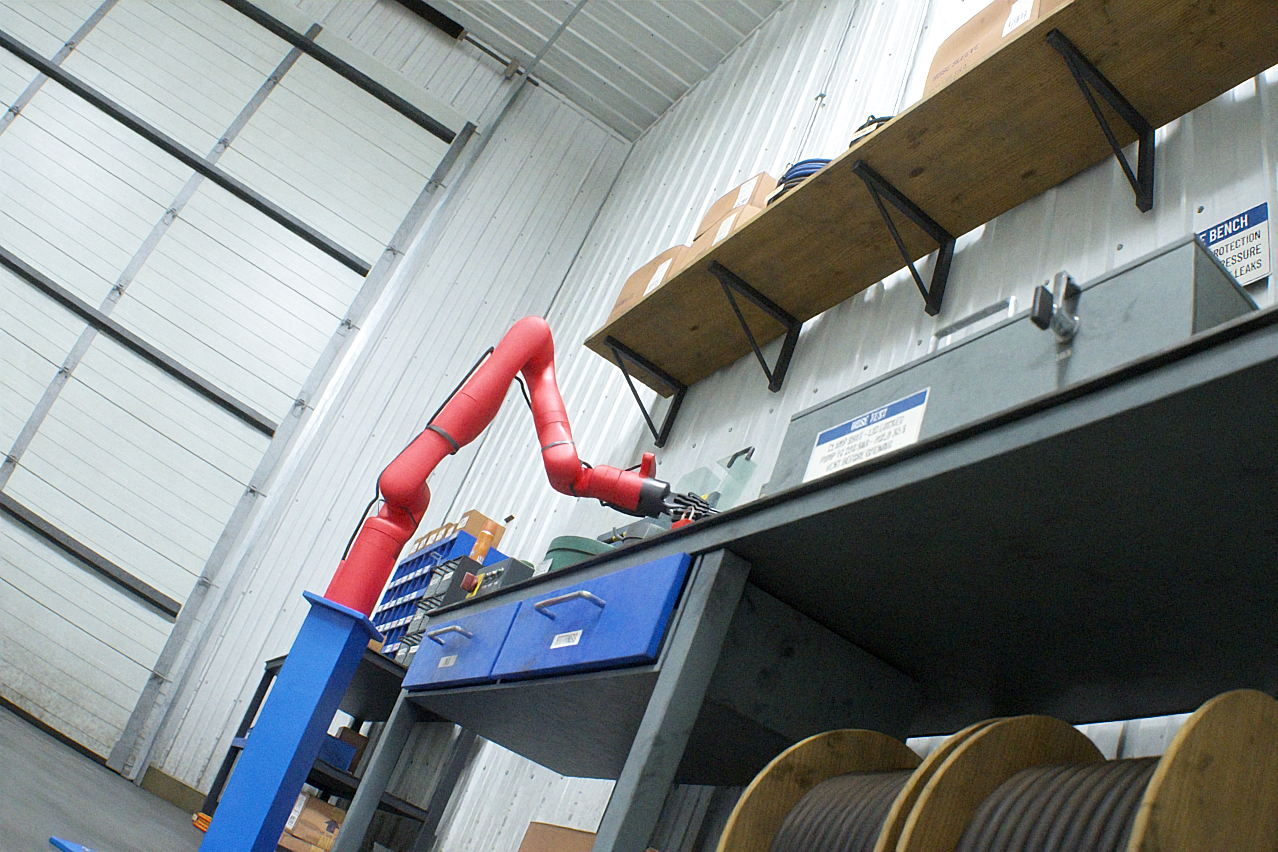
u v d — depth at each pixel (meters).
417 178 6.907
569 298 6.849
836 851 1.109
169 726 5.336
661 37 6.924
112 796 3.366
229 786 1.774
